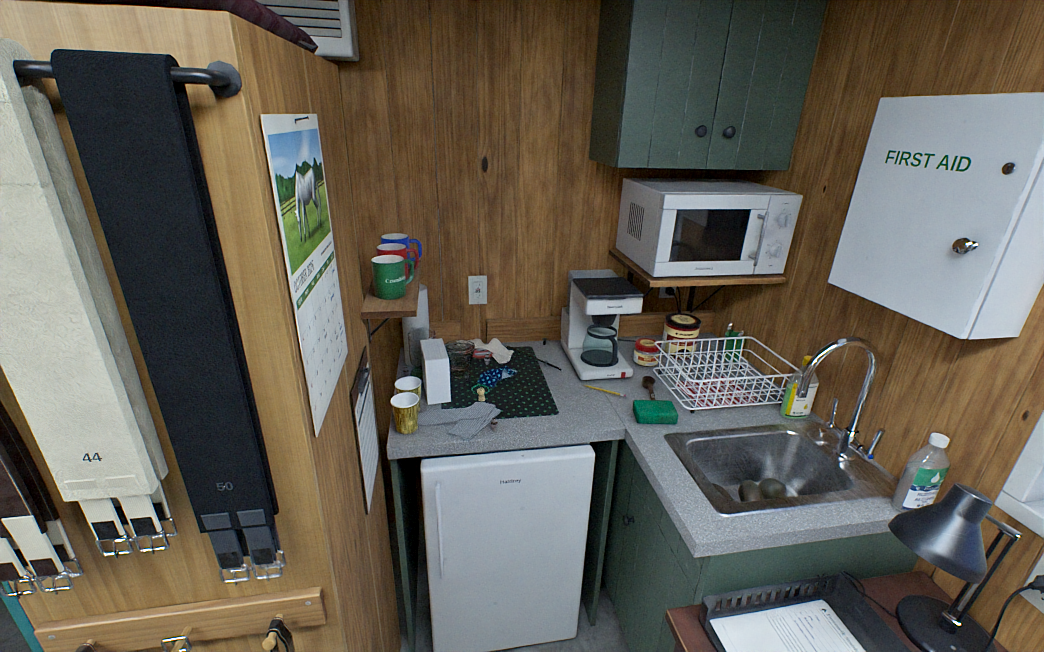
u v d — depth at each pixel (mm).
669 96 1415
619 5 1399
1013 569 1008
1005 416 1009
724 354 1698
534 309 1938
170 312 516
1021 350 976
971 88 1047
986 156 896
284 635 751
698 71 1402
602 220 1843
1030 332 960
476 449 1358
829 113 1426
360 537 1045
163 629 739
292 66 686
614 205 1828
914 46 1166
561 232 1832
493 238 1796
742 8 1356
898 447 1253
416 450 1324
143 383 603
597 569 1699
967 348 1077
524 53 1574
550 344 1927
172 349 532
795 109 1496
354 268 1112
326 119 888
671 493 1178
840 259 1232
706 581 1095
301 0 1276
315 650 839
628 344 1950
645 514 1409
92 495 580
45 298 484
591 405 1527
